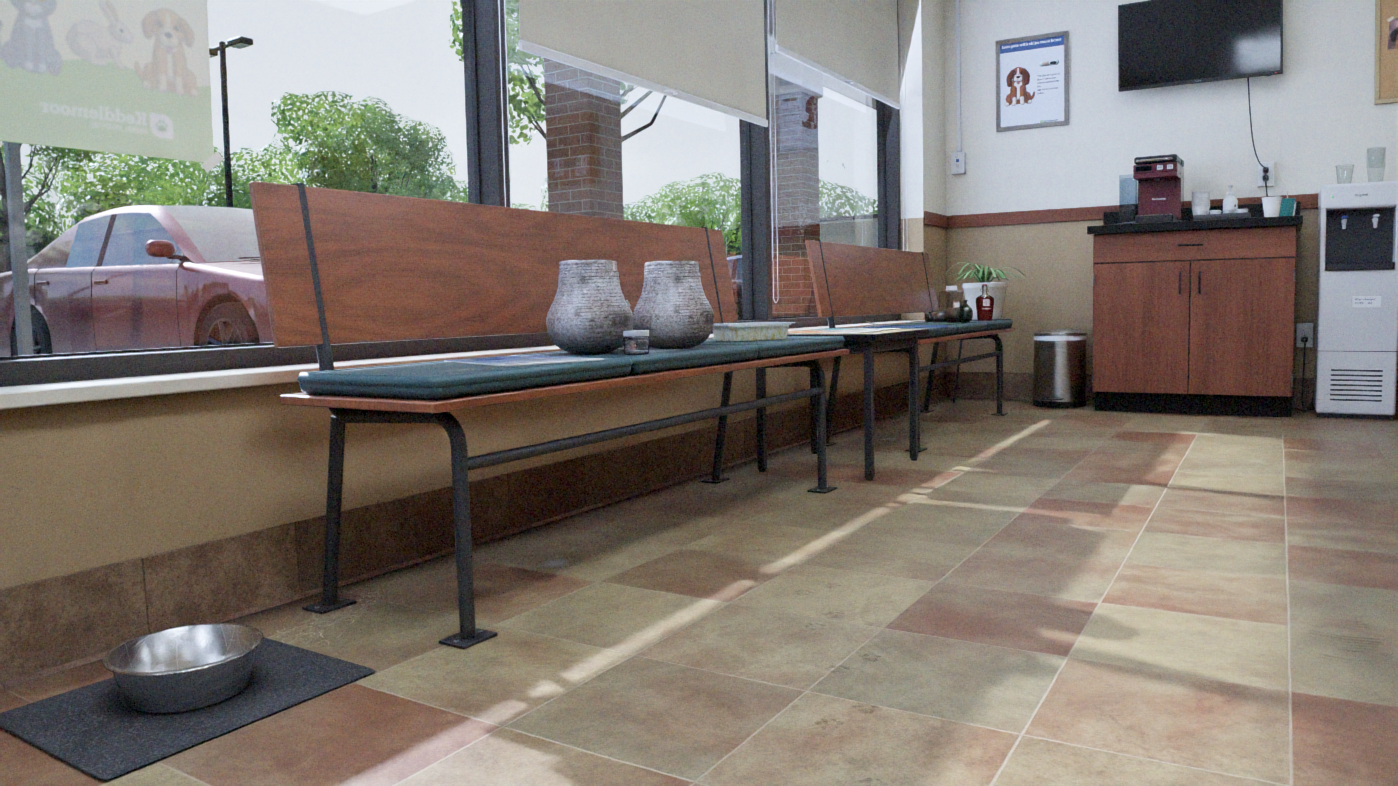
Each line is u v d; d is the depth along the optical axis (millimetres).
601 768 1149
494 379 1590
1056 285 5097
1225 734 1185
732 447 3350
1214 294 4283
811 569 2001
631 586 1908
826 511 2555
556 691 1387
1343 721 1204
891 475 3061
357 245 1837
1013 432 3977
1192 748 1152
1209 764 1110
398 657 1535
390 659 1526
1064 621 1632
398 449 2089
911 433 3330
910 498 2697
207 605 1710
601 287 2082
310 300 1729
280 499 1840
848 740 1209
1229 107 4589
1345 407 4141
